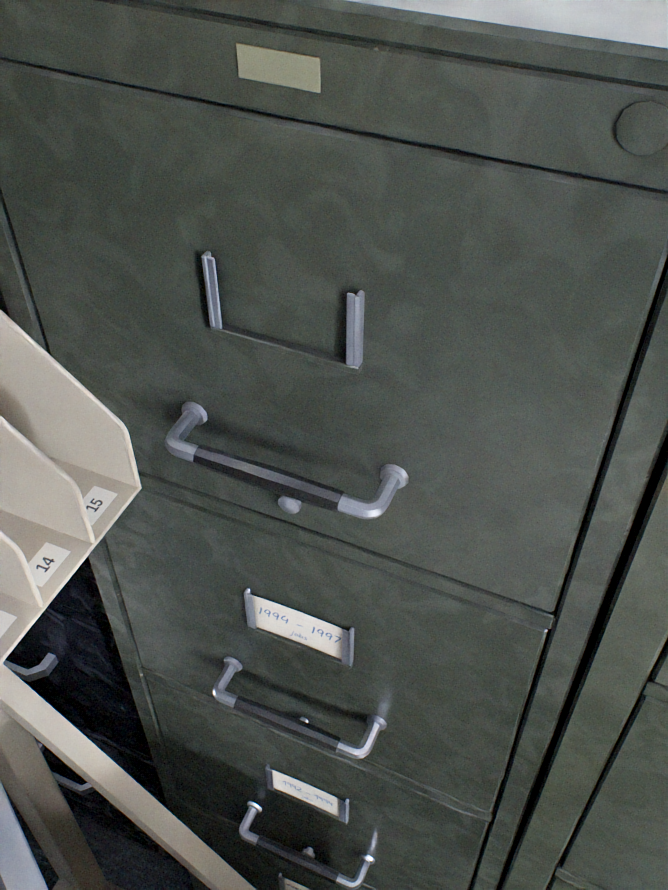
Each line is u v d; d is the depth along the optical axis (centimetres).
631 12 32.6
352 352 44.7
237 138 39.6
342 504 48.5
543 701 59.4
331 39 34.8
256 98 37.8
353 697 70.4
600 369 39.8
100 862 138.3
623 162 33.2
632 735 57.2
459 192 36.8
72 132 43.4
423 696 65.7
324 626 64.6
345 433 49.8
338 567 59.0
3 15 40.4
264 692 76.5
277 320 46.1
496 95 33.5
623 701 55.0
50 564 40.9
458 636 58.6
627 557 47.9
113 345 53.1
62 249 49.3
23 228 49.5
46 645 100.1
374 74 34.9
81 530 41.4
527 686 59.2
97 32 38.9
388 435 48.4
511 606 54.1
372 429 48.7
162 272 47.3
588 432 42.5
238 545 62.4
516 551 50.5
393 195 38.2
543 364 40.9
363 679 67.8
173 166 42.2
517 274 38.3
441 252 39.2
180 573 68.6
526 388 42.3
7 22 40.6
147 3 37.1
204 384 52.1
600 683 54.7
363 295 42.4
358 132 37.3
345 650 64.9
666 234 34.4
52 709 83.7
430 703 66.0
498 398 43.4
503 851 77.5
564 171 34.5
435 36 32.9
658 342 37.6
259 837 93.3
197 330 49.2
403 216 38.7
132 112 41.1
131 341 52.2
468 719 65.2
